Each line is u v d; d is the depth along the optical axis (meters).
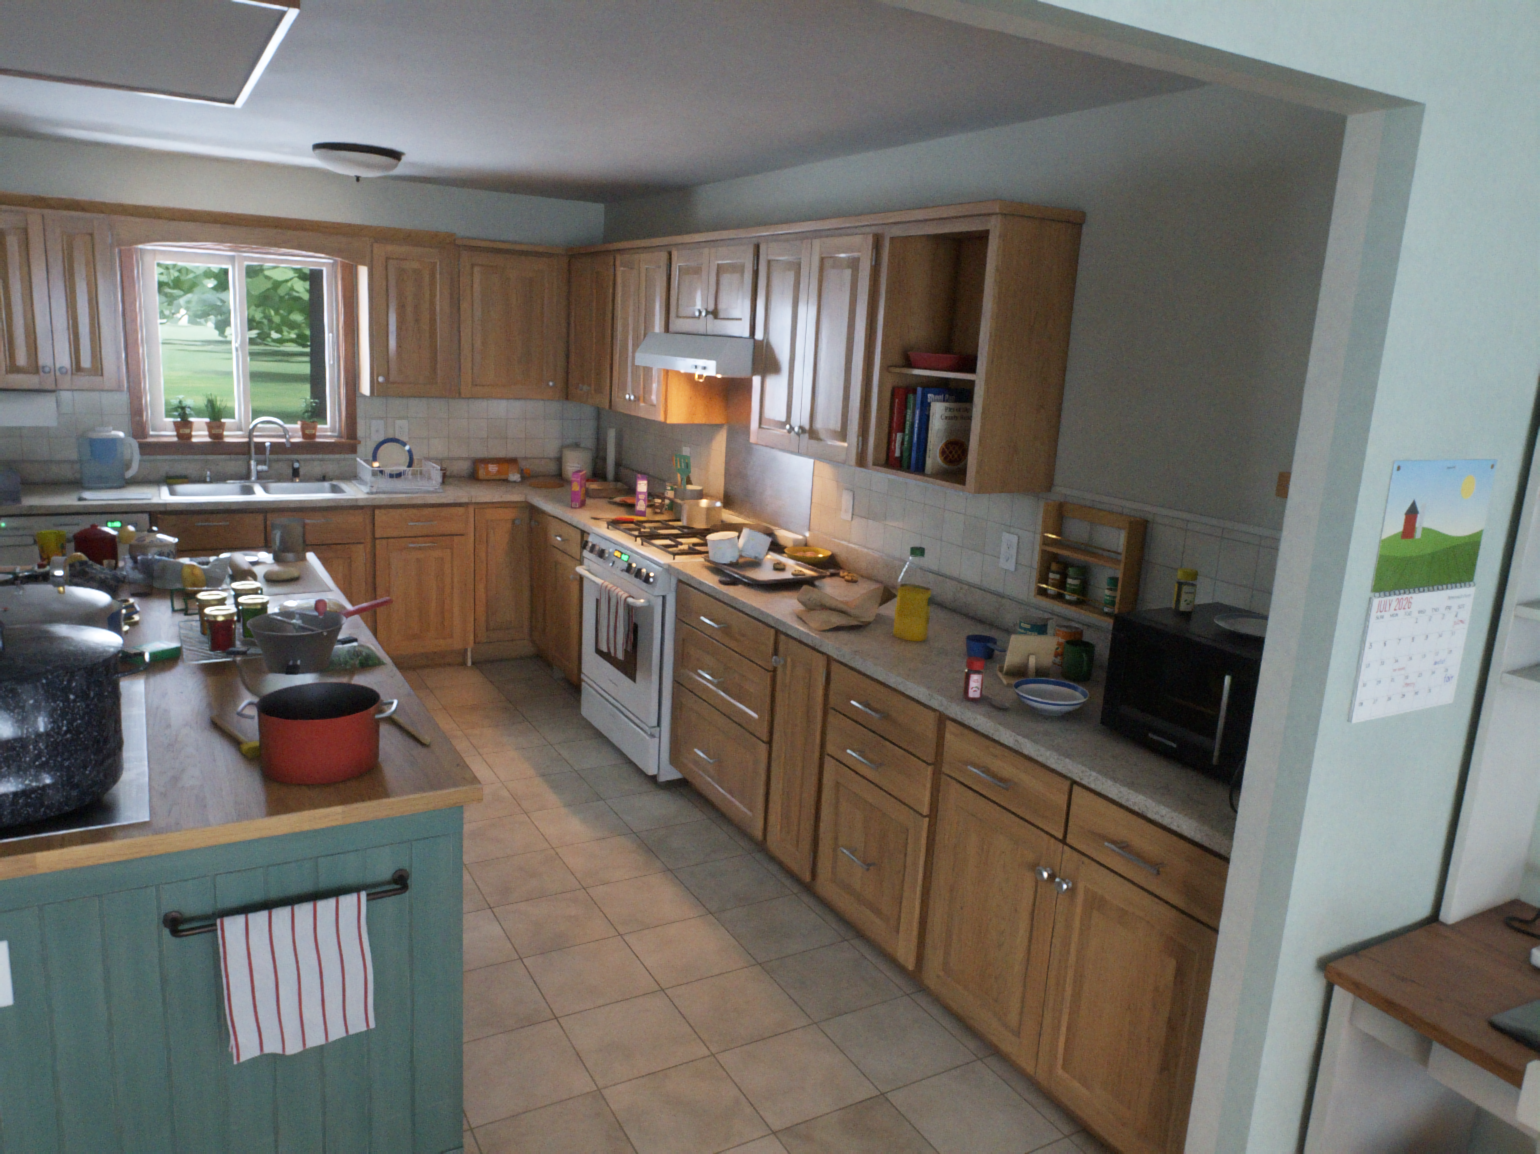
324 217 5.445
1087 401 3.105
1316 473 1.769
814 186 4.262
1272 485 2.613
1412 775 1.967
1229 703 2.256
